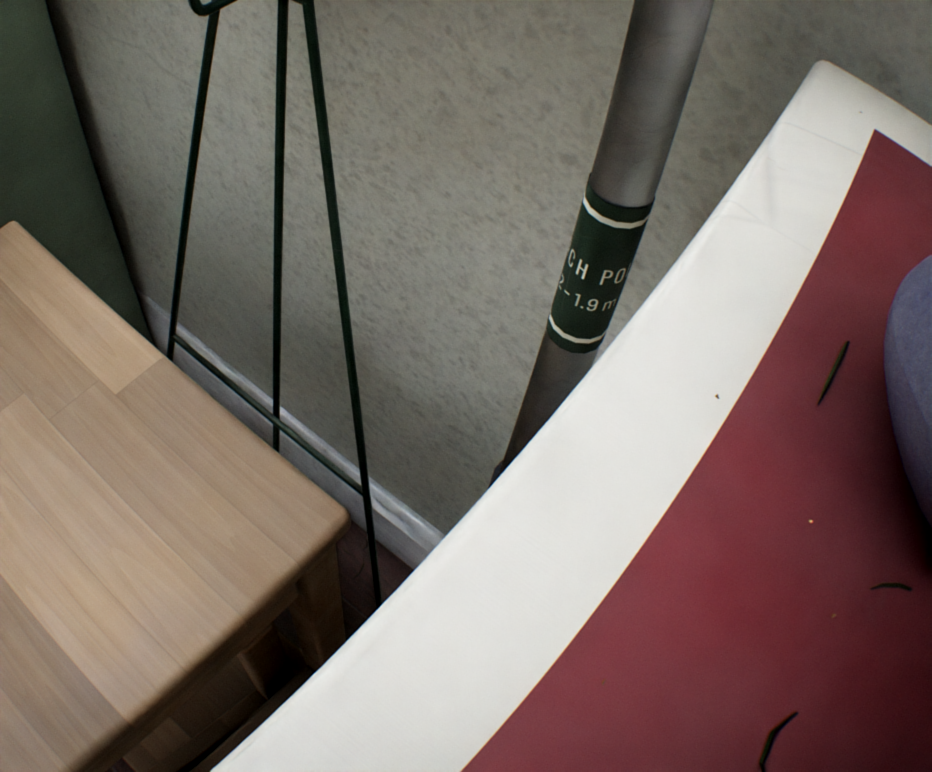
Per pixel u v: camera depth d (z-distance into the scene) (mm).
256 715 627
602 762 110
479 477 661
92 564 421
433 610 130
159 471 459
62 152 772
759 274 175
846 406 150
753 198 192
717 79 301
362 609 849
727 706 113
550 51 356
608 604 128
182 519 439
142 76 660
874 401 150
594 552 135
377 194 524
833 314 166
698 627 123
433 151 459
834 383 154
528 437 385
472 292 514
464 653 125
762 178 197
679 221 360
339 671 124
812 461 142
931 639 111
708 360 160
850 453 142
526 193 425
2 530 434
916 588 120
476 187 452
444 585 133
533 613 128
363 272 596
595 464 146
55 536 432
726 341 163
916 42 221
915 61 225
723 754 107
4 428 480
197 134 538
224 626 398
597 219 285
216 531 434
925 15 211
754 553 131
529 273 463
